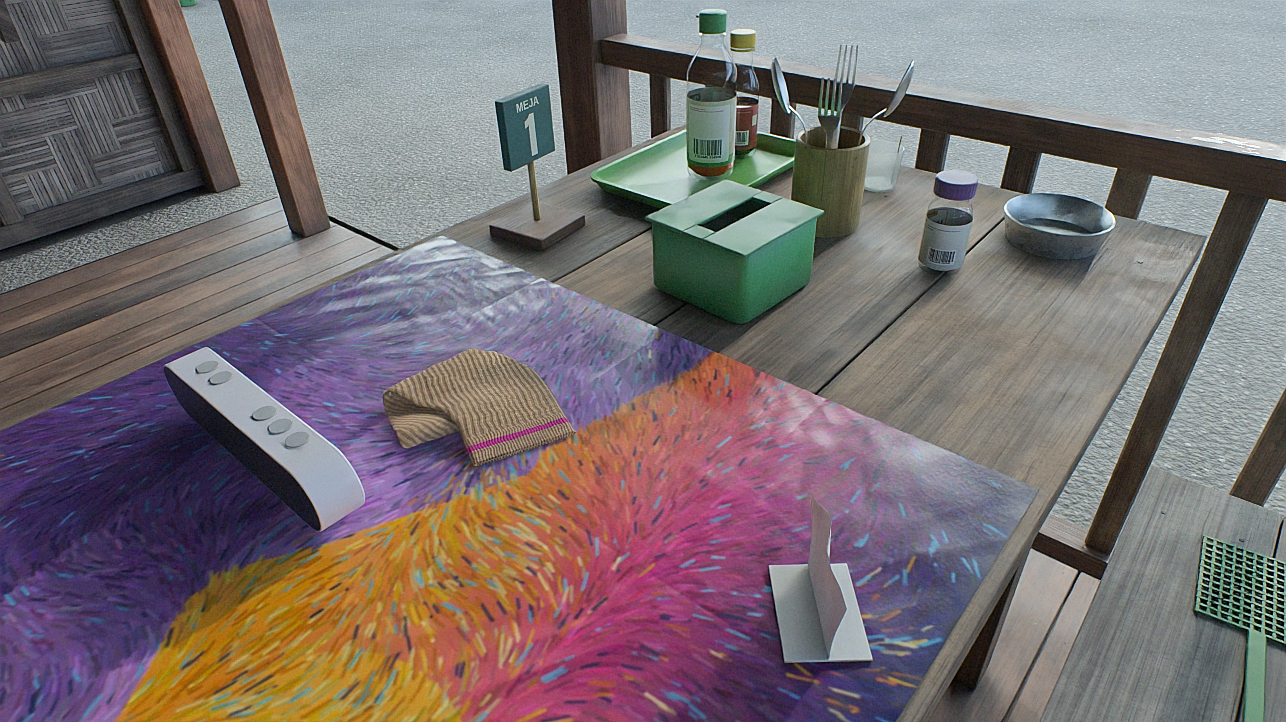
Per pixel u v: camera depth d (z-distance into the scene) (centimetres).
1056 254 83.3
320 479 52.2
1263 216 255.6
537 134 87.2
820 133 90.1
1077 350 69.9
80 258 257.3
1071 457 58.7
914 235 89.2
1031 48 431.4
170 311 227.8
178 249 260.7
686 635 47.1
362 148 334.3
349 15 559.6
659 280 79.6
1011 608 136.0
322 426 64.3
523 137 85.5
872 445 60.4
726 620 47.9
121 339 216.1
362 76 427.1
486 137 340.8
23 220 261.6
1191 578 86.1
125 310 229.0
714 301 75.2
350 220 275.0
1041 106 105.8
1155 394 110.6
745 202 82.8
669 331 74.5
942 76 393.7
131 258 256.4
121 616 49.5
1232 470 161.5
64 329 221.4
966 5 524.1
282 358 72.6
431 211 279.1
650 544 53.0
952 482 56.9
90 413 66.7
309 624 48.6
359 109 379.0
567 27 145.4
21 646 47.9
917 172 104.1
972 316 75.0
